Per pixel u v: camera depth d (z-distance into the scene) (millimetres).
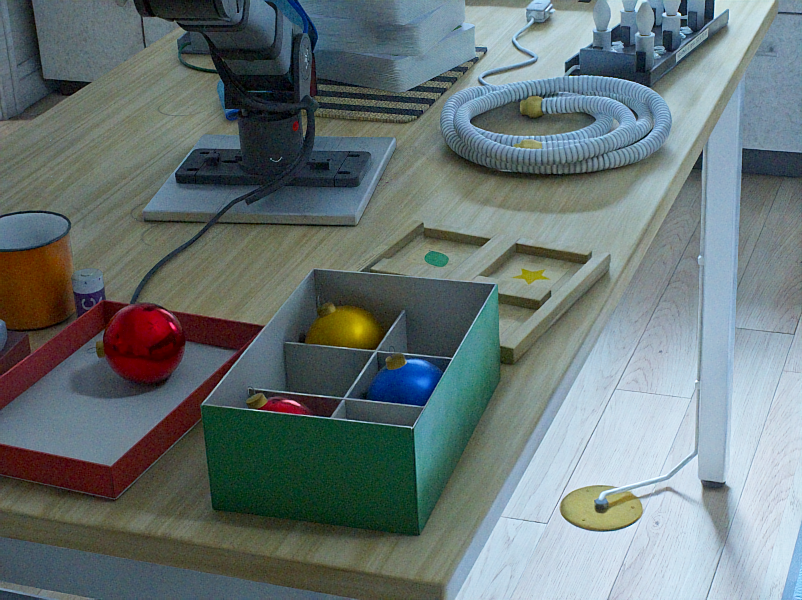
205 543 1146
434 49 1989
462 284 1301
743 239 3353
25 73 4273
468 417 1239
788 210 3472
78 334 1402
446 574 1098
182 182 1708
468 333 1221
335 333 1284
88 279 1422
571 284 1443
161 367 1318
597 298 1452
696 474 2578
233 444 1150
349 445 1122
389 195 1686
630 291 3165
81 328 1405
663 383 2839
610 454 2642
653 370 2882
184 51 2146
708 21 2148
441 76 2004
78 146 1859
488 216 1626
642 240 1570
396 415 1191
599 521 2467
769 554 2379
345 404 1199
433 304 1316
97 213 1681
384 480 1126
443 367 1250
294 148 1693
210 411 1144
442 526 1147
